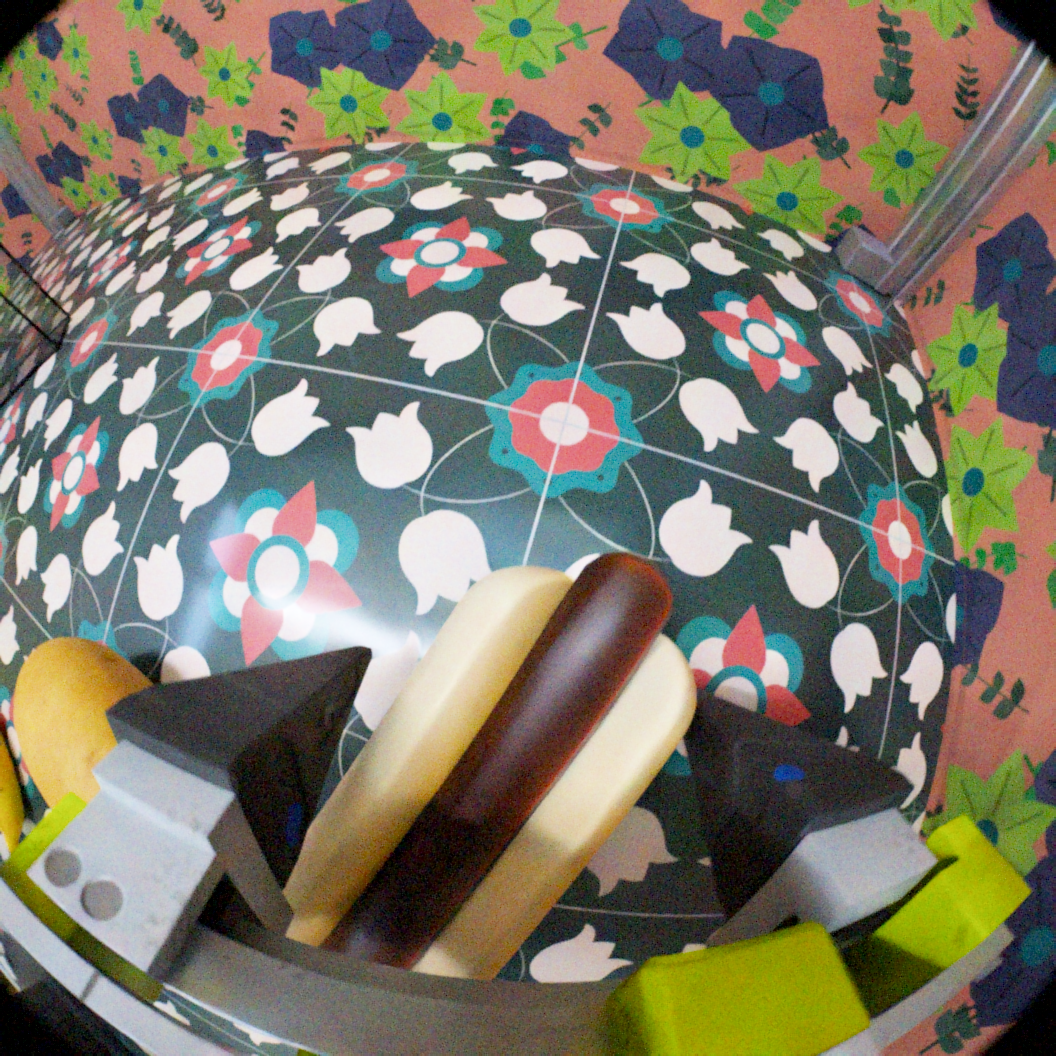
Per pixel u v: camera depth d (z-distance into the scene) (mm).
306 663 77
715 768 71
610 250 176
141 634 114
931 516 142
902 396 163
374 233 176
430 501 134
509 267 168
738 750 65
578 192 192
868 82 84
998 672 93
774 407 152
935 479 149
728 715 78
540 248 173
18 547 117
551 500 136
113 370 150
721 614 127
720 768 70
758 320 167
